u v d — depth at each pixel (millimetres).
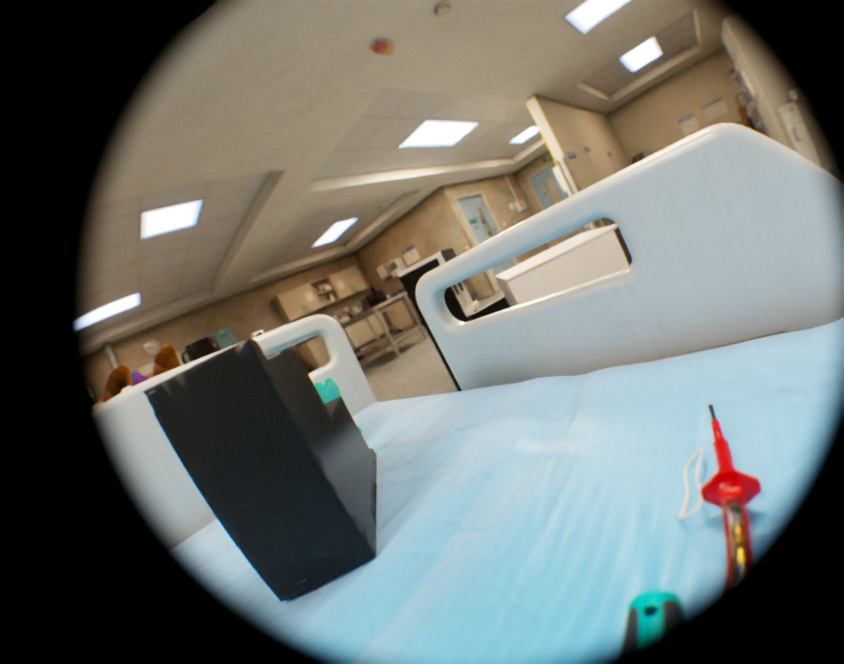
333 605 253
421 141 4496
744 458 214
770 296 357
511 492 309
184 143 2013
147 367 5255
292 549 277
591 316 497
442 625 200
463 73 3003
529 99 4315
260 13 1432
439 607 216
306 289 7510
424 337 5636
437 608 216
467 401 570
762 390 262
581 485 273
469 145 5613
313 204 4340
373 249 8537
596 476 275
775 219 330
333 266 8499
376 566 284
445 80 2982
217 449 266
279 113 2291
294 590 275
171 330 5705
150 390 254
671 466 244
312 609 255
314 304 7545
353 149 3774
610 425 330
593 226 4461
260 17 1456
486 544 258
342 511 289
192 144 2071
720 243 371
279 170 3070
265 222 4072
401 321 7998
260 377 276
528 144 7426
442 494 350
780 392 247
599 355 512
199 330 6051
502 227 7808
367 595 254
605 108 6682
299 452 282
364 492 367
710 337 412
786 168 307
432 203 6956
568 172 4390
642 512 219
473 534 278
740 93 4573
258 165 2793
